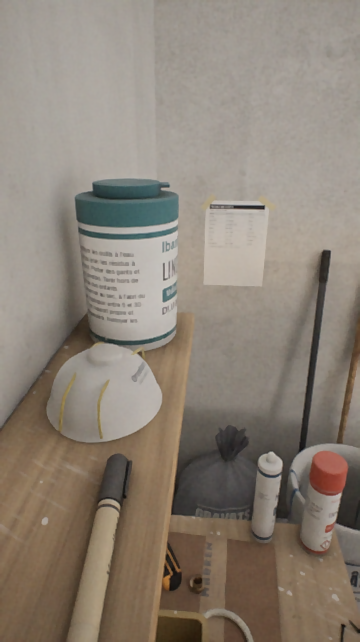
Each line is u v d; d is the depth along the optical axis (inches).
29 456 13.87
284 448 69.91
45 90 18.29
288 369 63.60
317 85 47.90
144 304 19.39
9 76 15.11
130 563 10.43
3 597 9.65
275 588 32.45
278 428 68.32
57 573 10.18
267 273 57.64
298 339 61.37
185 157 52.36
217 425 69.16
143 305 19.40
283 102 48.91
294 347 61.97
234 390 66.02
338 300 58.35
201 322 61.62
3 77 14.70
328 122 49.36
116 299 19.17
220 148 51.57
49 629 9.03
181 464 73.36
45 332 19.33
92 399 14.48
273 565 34.18
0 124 14.62
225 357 63.70
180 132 51.22
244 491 60.03
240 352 63.12
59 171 20.29
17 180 16.03
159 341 20.68
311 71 47.39
